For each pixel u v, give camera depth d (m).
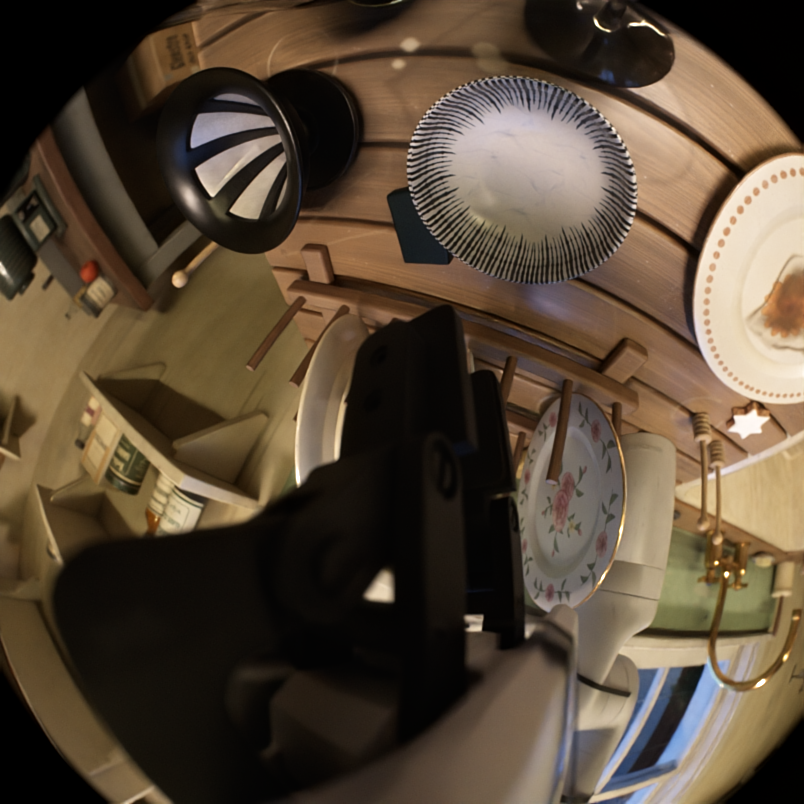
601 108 0.051
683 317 0.126
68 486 0.311
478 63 0.052
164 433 0.503
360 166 0.129
